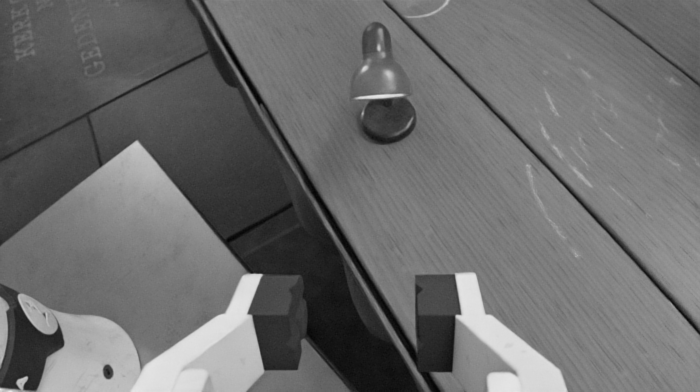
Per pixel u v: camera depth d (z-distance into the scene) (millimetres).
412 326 296
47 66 1711
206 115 1458
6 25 1907
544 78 381
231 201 1284
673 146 333
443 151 359
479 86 386
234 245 1214
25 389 294
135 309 442
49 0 1948
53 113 1571
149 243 477
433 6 442
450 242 321
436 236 325
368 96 317
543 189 331
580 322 283
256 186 1298
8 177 1453
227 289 440
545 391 82
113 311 444
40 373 307
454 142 362
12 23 1907
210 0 497
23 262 487
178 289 446
